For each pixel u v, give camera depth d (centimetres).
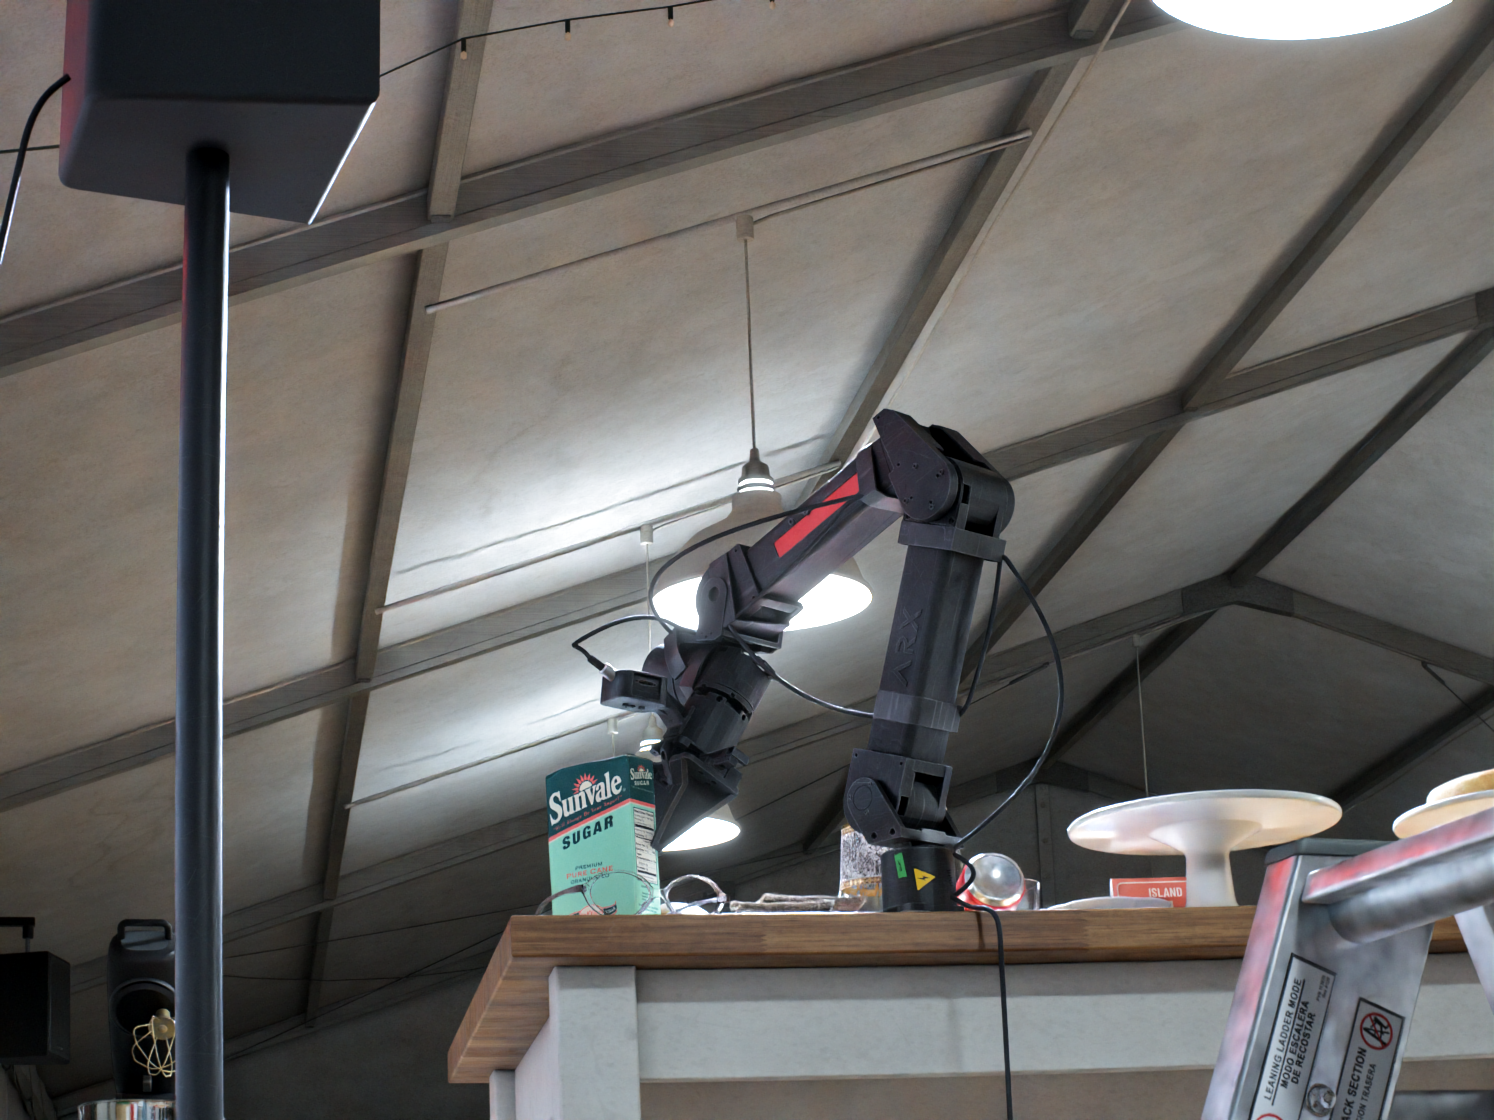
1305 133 675.1
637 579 824.3
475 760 979.4
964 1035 251.7
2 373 504.8
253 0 236.6
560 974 246.4
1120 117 620.0
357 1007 1378.6
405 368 587.5
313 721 855.2
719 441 737.7
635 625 888.7
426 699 879.1
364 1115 1368.3
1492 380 966.2
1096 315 753.2
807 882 1429.4
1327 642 1215.9
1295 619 1204.1
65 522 612.4
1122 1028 253.8
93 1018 1179.2
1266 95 639.0
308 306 554.7
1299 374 870.7
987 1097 312.9
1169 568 1117.4
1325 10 340.9
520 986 255.9
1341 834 1437.9
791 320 668.2
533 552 770.2
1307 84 642.3
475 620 814.0
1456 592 1130.1
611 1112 243.8
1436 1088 320.2
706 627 276.2
